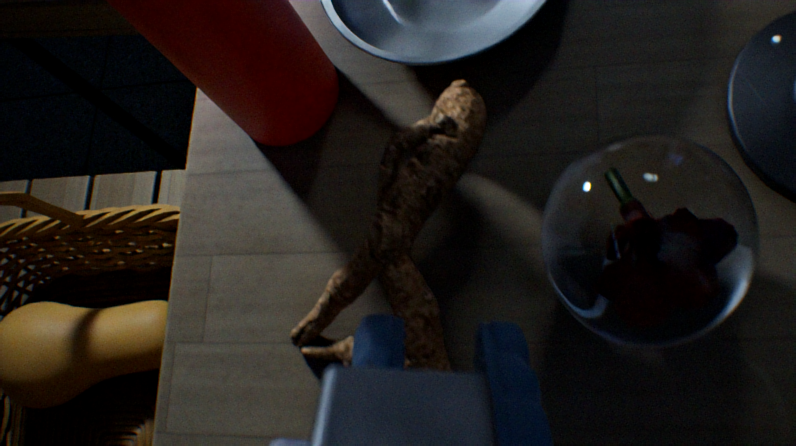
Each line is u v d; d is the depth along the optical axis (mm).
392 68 399
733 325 322
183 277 390
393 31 398
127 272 765
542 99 374
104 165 1564
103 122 1599
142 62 1623
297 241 381
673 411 317
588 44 377
